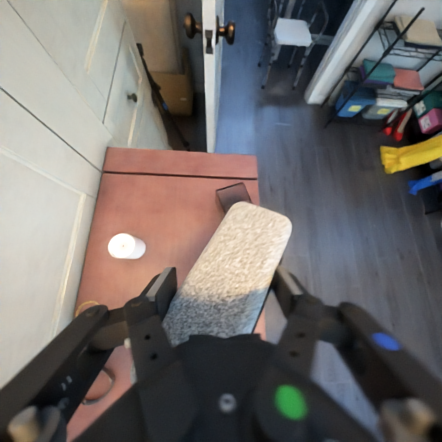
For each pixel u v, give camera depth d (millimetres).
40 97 304
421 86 1271
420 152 1366
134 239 381
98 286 402
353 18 1083
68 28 366
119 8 544
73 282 385
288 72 1707
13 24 261
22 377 53
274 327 1117
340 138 1563
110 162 482
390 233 1372
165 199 471
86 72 411
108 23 491
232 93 1569
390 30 1041
